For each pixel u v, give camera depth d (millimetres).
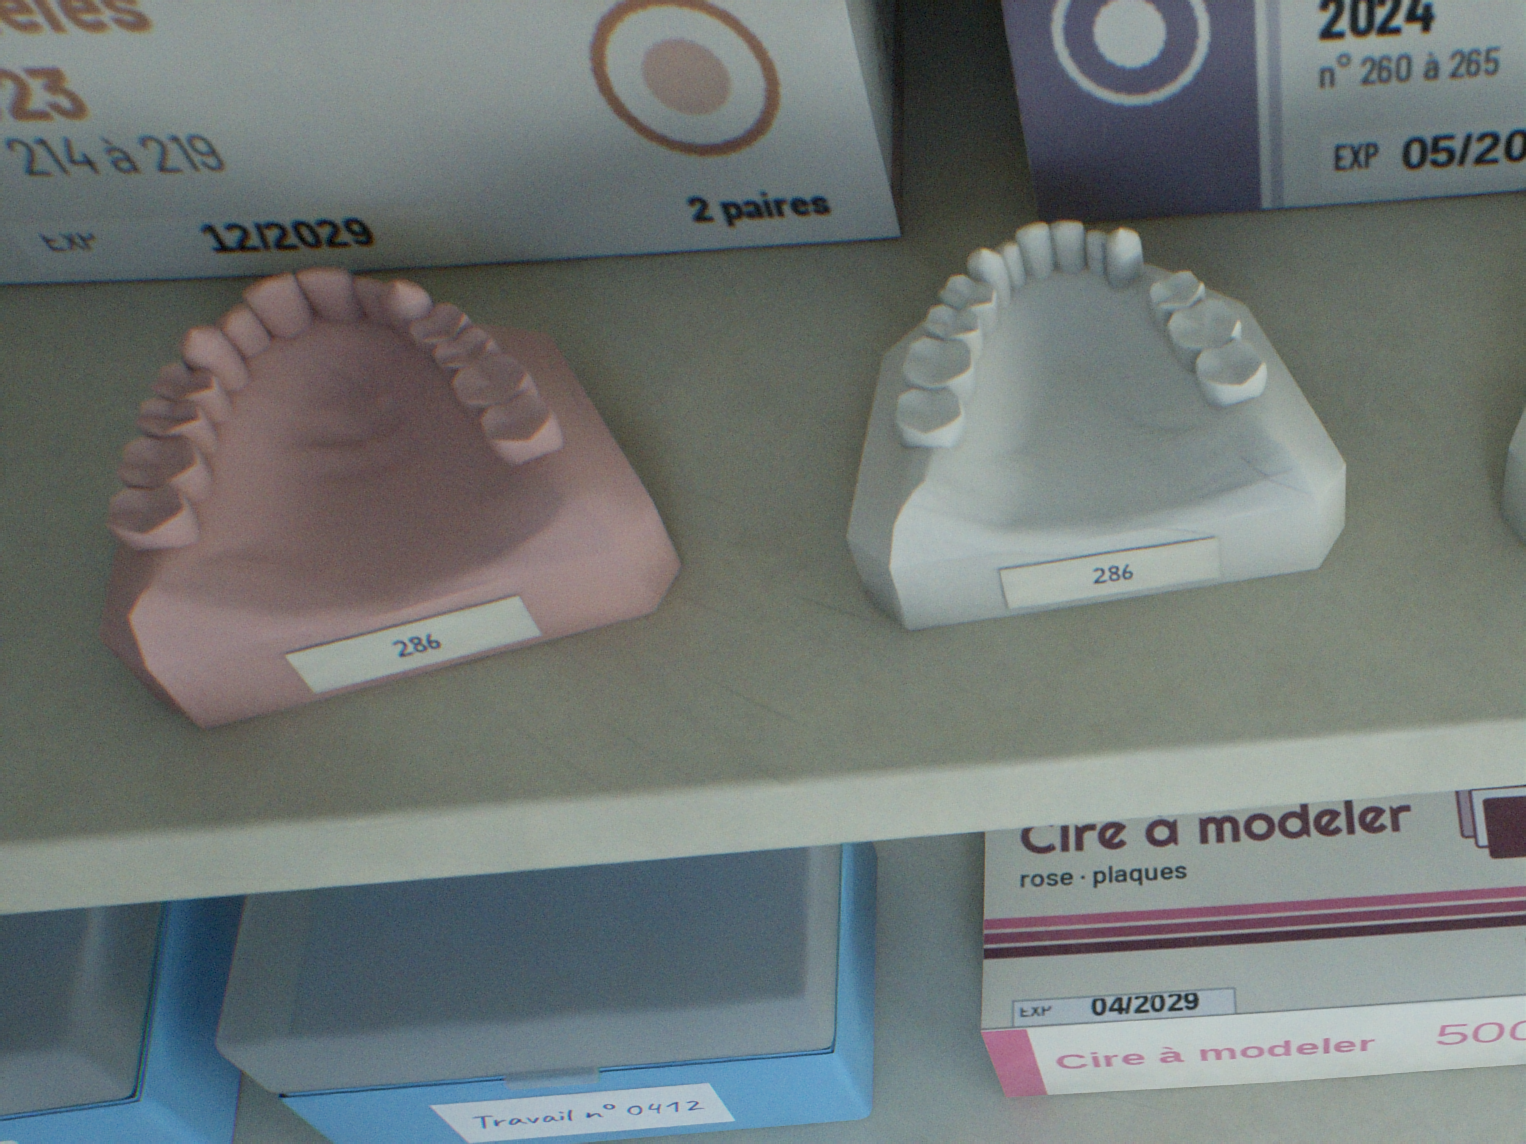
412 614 271
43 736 276
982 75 347
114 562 272
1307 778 286
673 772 274
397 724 277
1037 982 504
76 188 303
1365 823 529
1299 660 284
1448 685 282
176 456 265
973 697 281
